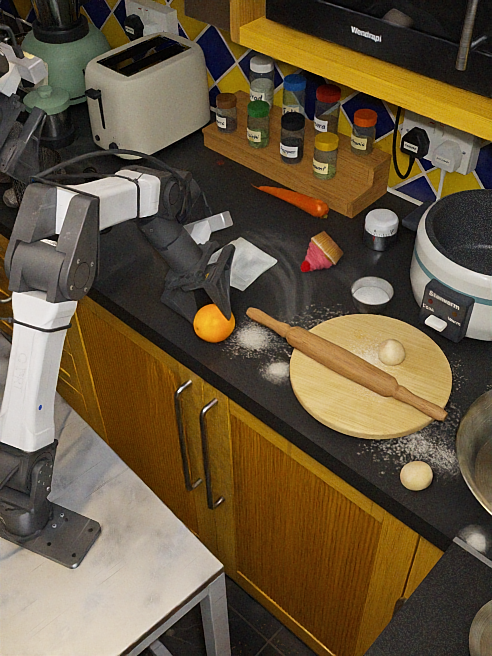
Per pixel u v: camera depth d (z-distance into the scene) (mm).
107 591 951
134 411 1582
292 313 1282
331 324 1207
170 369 1338
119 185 972
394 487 1029
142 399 1516
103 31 1938
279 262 1381
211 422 1328
